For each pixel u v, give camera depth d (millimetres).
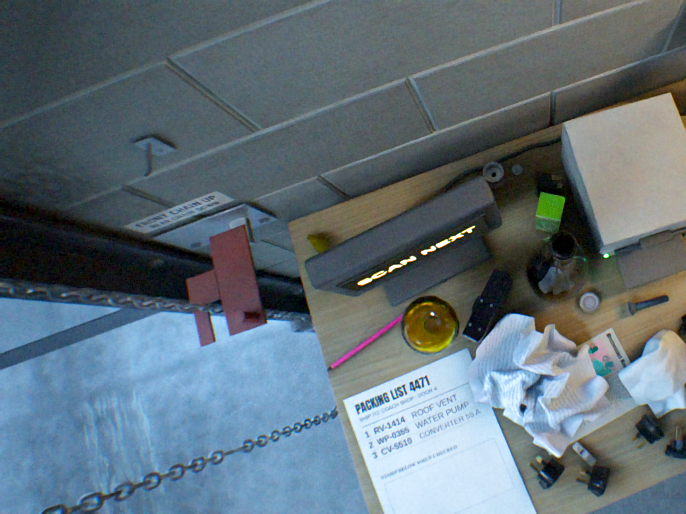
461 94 806
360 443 816
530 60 788
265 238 1067
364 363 855
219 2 455
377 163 922
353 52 607
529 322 858
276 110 653
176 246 915
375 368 853
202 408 1691
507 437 823
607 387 813
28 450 1634
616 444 820
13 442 1640
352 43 590
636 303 872
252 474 1633
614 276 899
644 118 814
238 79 566
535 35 732
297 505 1608
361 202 935
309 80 623
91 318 1773
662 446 819
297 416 1691
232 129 651
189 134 622
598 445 820
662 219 769
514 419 824
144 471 1626
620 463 812
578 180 822
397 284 882
